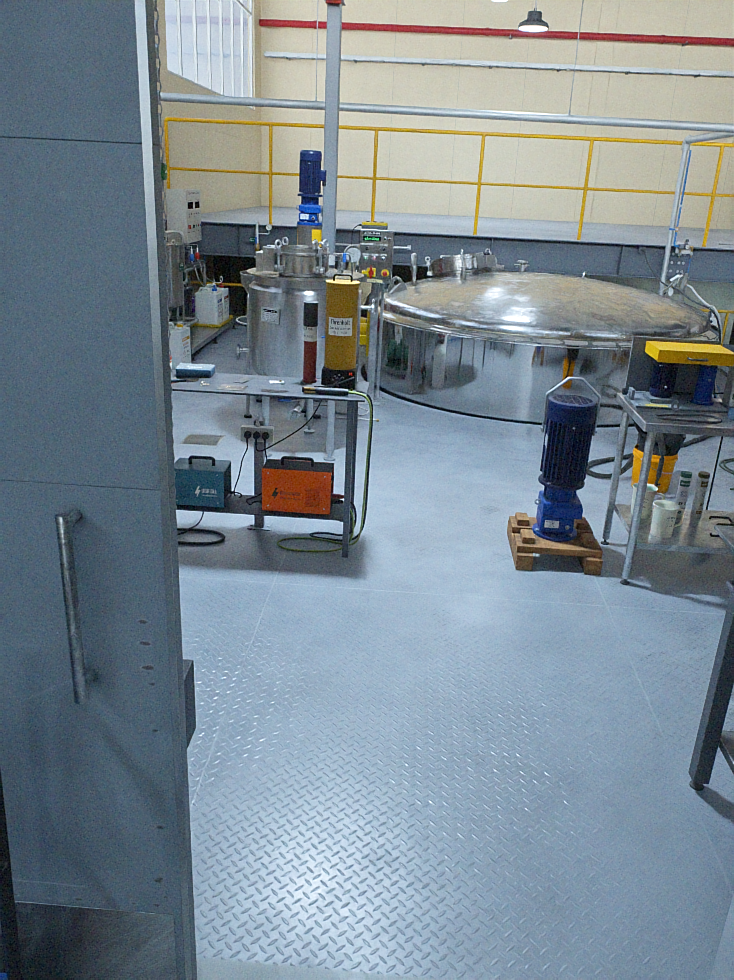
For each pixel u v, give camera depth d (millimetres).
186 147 10291
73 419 1224
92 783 1477
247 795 2383
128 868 1546
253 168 14420
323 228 6202
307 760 2539
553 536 3933
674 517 3736
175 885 1555
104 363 1189
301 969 1867
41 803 1501
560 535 3962
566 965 1908
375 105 7096
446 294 6890
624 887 2131
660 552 4146
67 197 1108
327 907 2029
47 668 1391
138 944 1617
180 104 9925
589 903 2077
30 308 1167
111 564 1310
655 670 3112
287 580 3669
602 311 6439
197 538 4047
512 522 4132
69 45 1040
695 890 2132
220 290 9158
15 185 1106
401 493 4766
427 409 6572
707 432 3467
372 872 2139
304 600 3502
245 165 13759
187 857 1541
